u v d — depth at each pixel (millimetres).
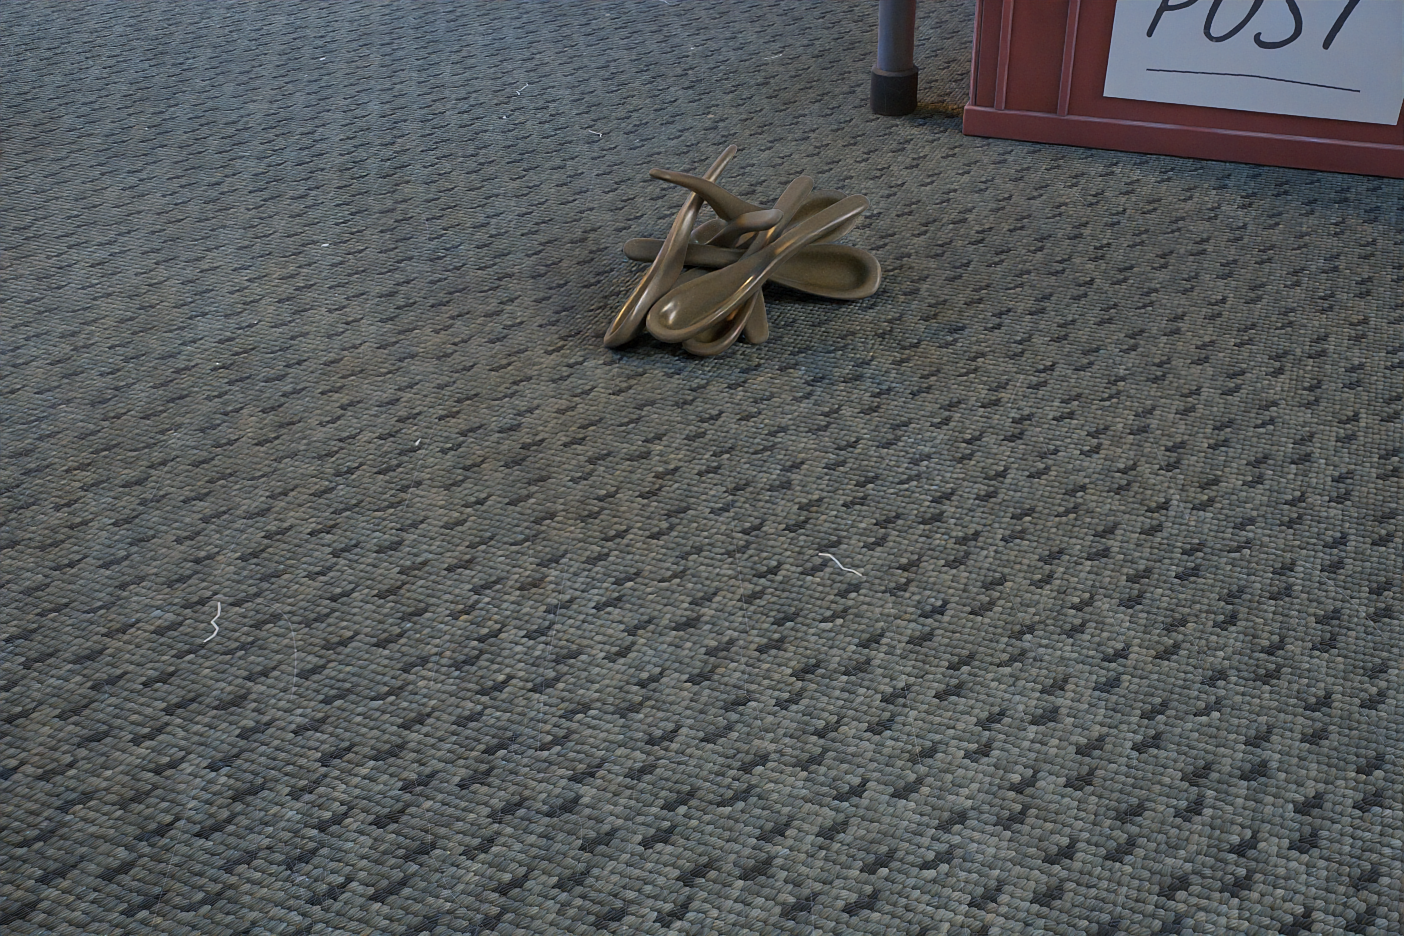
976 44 886
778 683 487
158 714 487
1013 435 614
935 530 558
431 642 513
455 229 824
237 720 482
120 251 815
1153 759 451
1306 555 536
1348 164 835
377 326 724
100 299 763
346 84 1056
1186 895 406
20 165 937
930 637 504
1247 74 832
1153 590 521
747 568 542
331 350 704
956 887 411
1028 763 451
